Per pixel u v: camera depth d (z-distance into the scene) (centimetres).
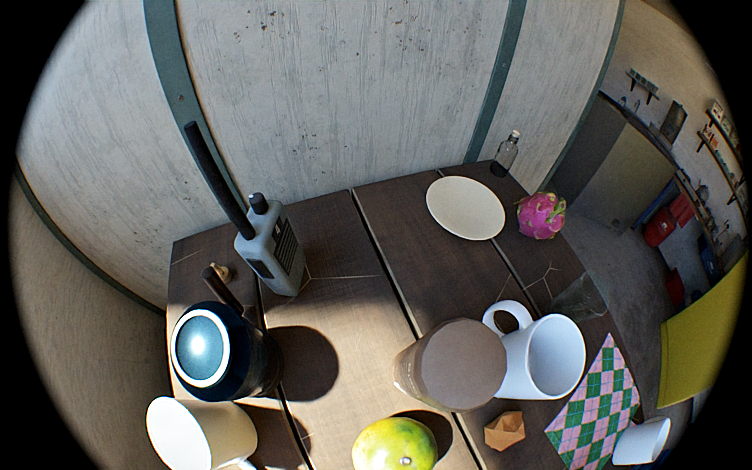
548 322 17.4
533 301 26.6
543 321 17.2
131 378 23.1
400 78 27.7
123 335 27.5
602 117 91.8
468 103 34.9
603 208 124.2
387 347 23.4
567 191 136.9
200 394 10.8
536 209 26.8
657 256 118.4
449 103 33.8
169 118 18.1
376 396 19.9
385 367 22.0
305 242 31.0
